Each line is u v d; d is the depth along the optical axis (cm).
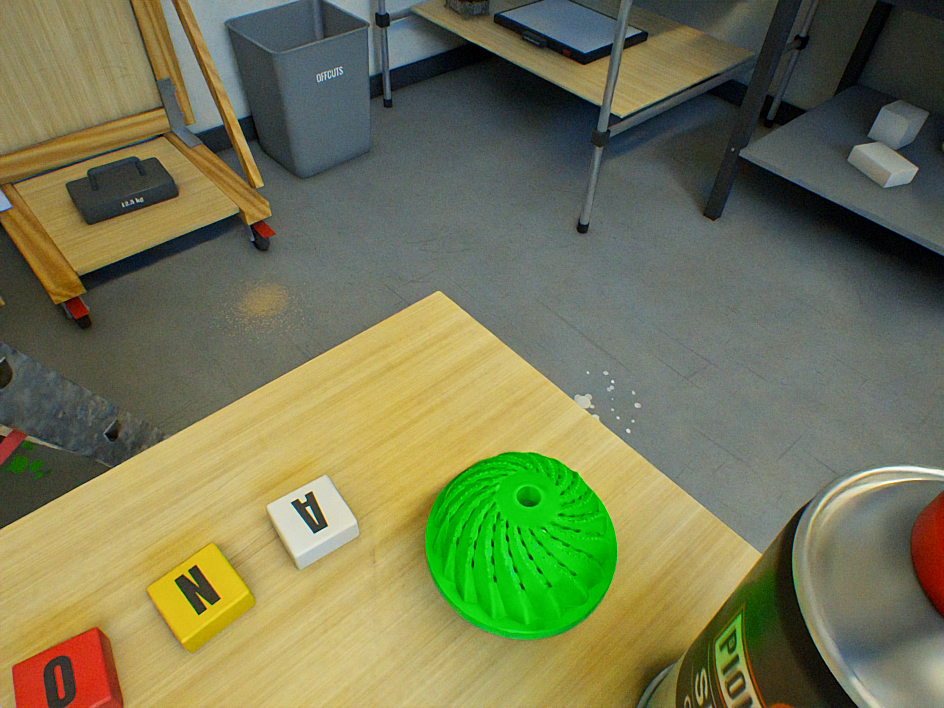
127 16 170.5
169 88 185.6
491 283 176.3
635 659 35.1
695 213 201.8
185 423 141.8
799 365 160.2
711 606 37.2
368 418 45.2
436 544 33.1
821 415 149.8
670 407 149.8
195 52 157.5
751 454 141.8
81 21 164.4
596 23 209.6
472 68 264.2
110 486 41.0
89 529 39.0
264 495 40.9
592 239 191.1
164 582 35.2
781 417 149.0
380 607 36.5
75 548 38.1
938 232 158.7
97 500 40.3
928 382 158.0
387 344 50.0
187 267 176.1
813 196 210.6
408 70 247.2
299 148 198.4
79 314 150.2
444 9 220.4
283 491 41.2
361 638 35.3
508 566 30.1
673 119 241.7
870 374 159.0
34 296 166.4
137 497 40.5
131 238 159.2
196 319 163.1
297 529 37.5
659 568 38.7
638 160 221.5
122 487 40.9
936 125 195.5
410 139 225.1
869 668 16.3
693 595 37.6
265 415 45.1
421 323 51.7
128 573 37.3
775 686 18.8
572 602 31.4
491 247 186.8
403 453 43.4
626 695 33.9
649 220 198.5
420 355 49.4
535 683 34.1
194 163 182.4
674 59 200.3
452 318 52.2
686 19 250.7
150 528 39.2
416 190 204.6
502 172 213.3
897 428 148.1
